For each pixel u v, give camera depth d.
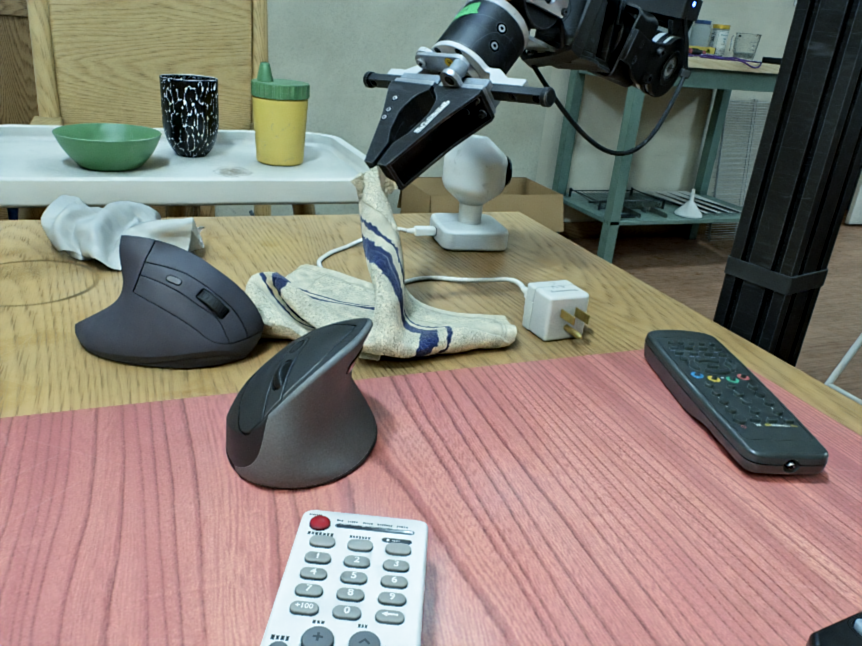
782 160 0.612
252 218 0.763
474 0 0.535
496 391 0.456
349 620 0.243
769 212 0.628
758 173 0.631
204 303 0.444
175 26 1.225
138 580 0.285
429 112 0.507
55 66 1.185
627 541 0.333
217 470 0.355
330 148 1.092
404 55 2.938
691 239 3.792
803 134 0.594
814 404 0.479
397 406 0.428
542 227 0.833
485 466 0.379
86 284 0.558
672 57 0.702
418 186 3.082
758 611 0.299
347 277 0.599
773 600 0.306
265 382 0.346
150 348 0.438
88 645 0.255
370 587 0.257
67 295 0.536
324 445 0.348
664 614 0.293
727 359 0.478
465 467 0.376
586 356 0.516
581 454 0.397
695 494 0.372
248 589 0.286
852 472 0.405
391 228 0.492
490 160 0.693
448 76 0.506
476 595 0.294
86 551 0.297
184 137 0.928
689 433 0.429
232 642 0.262
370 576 0.262
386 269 0.478
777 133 0.619
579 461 0.391
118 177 0.752
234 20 1.255
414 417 0.418
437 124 0.497
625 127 2.875
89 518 0.316
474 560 0.312
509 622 0.282
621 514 0.351
